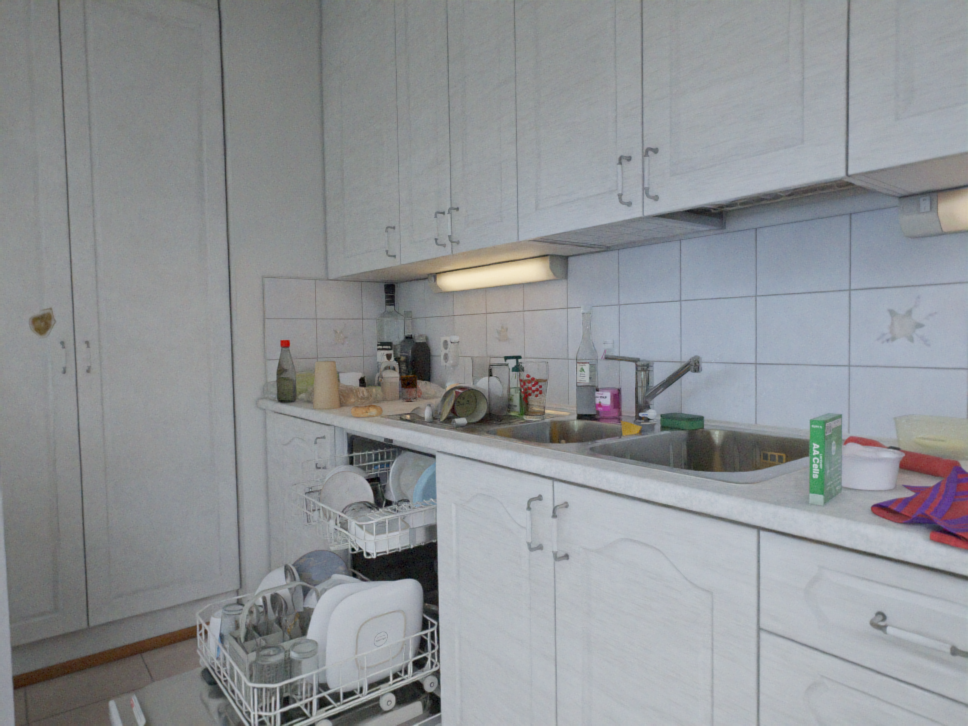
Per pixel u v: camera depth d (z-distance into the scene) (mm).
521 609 1254
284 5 2432
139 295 2202
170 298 2263
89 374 2115
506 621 1294
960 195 1090
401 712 1485
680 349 1638
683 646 956
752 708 870
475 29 1726
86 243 2101
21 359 2000
